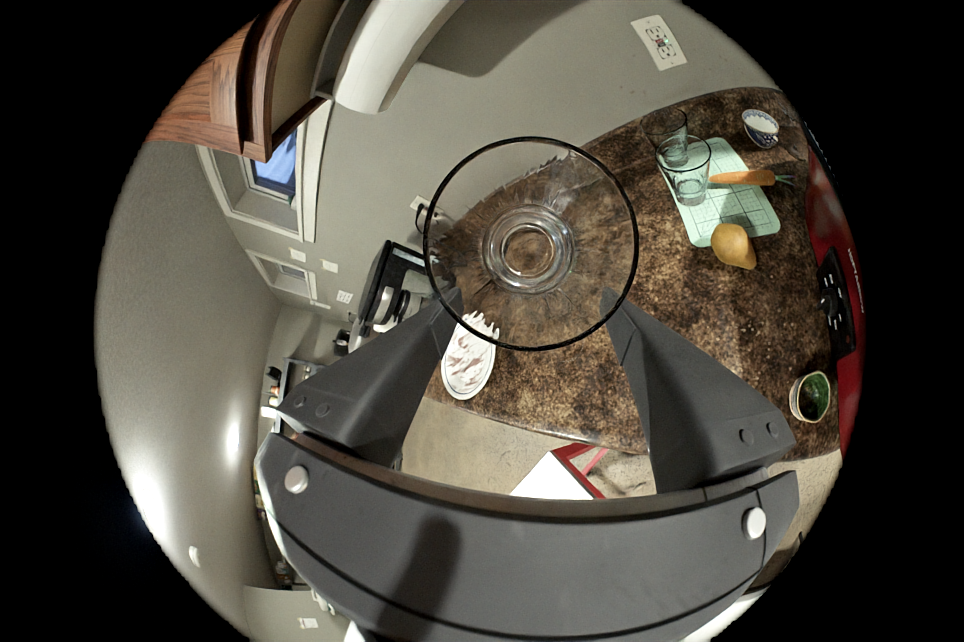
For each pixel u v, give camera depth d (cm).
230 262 82.2
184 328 49.4
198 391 64.5
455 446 199.4
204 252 53.6
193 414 57.2
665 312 28.7
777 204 12.1
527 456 137.5
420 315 9.7
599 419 33.2
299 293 177.4
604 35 12.7
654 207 32.0
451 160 47.9
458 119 36.1
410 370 7.6
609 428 31.4
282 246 93.0
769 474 31.6
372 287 59.3
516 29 15.7
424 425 255.0
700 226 24.6
